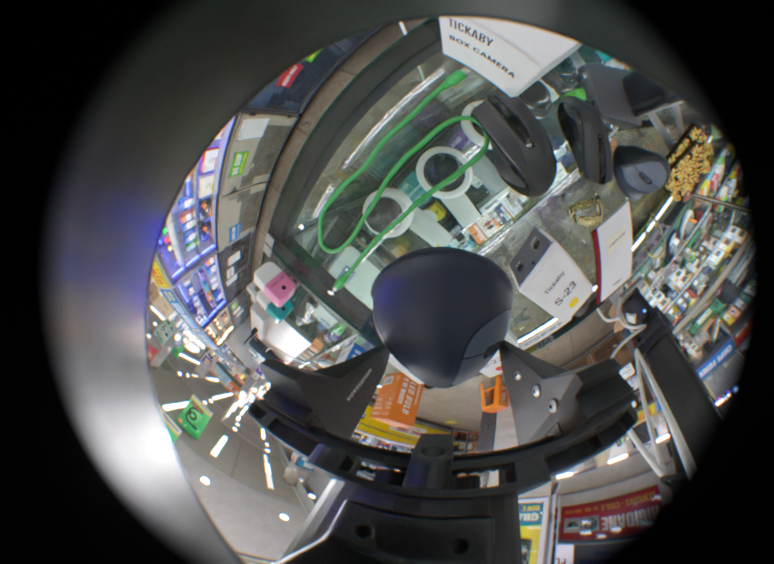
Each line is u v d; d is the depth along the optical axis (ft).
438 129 0.417
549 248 0.377
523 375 0.204
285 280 0.948
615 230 0.302
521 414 0.170
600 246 0.378
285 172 3.803
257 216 4.562
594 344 3.759
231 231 3.647
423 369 0.283
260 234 5.308
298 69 1.285
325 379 0.201
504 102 0.248
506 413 4.994
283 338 1.443
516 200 0.475
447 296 0.295
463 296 0.291
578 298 0.394
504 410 5.214
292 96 1.934
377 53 1.588
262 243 5.515
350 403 0.240
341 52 1.394
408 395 1.072
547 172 0.307
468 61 0.212
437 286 0.306
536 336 0.731
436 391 7.821
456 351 0.268
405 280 0.334
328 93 2.395
